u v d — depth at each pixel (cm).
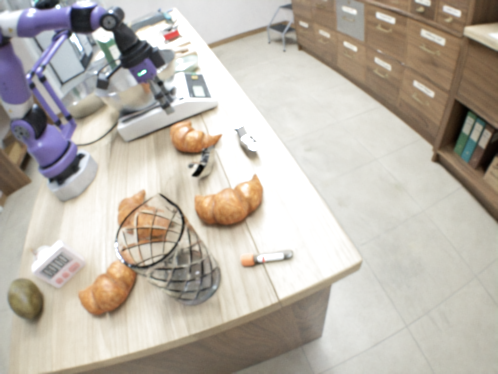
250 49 311.3
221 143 61.1
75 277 45.3
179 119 70.0
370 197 142.6
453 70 110.7
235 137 61.4
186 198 52.4
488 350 77.8
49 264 41.0
